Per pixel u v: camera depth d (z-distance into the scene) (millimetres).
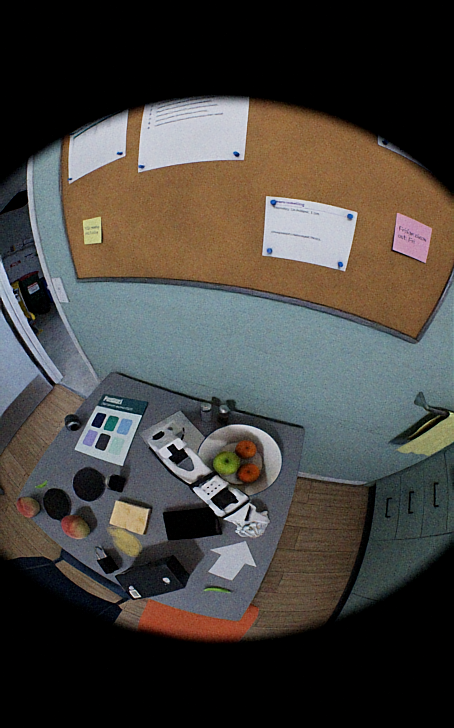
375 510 740
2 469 827
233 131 118
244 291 362
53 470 444
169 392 728
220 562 313
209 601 209
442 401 352
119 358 738
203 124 108
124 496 436
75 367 1782
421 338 285
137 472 498
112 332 627
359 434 603
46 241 383
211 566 303
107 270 418
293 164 153
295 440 598
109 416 625
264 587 544
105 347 716
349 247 232
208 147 154
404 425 485
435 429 354
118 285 462
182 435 545
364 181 130
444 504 296
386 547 436
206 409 587
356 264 248
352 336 363
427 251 160
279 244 274
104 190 240
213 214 264
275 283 334
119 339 643
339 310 322
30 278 2382
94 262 406
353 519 835
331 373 456
